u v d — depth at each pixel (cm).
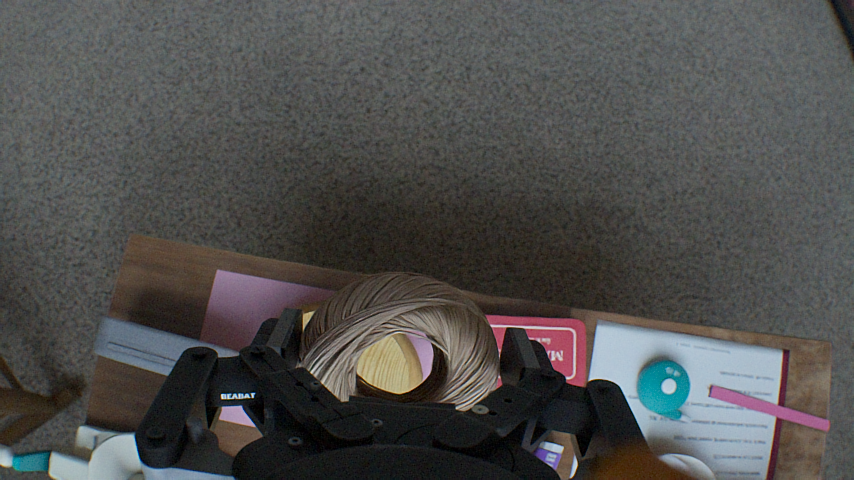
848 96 134.6
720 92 125.5
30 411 71.1
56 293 92.8
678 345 48.0
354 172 106.7
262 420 18.0
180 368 17.0
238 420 42.1
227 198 103.1
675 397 45.0
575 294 104.4
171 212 100.2
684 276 107.7
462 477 10.3
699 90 124.8
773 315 107.5
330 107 111.2
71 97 105.9
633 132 117.9
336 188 106.0
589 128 116.6
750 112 124.7
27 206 97.3
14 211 96.9
